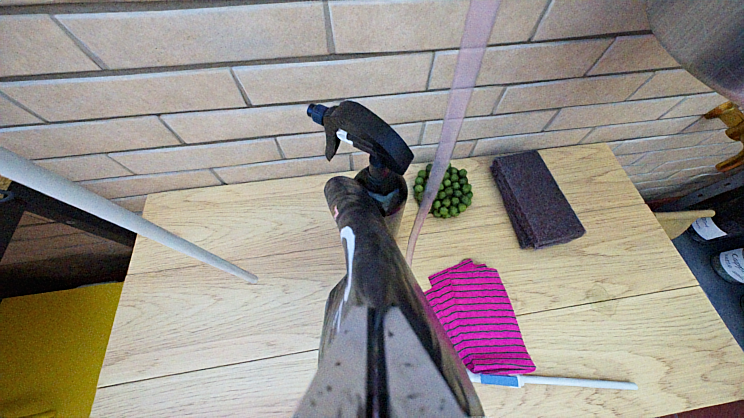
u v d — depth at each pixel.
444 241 0.487
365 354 0.071
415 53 0.343
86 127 0.365
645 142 0.639
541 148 0.594
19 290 0.878
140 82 0.319
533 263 0.473
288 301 0.435
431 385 0.062
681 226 0.897
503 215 0.513
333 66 0.338
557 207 0.470
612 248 0.489
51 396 0.563
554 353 0.412
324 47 0.315
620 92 0.465
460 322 0.421
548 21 0.327
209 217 0.495
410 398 0.058
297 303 0.434
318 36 0.302
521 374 0.386
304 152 0.480
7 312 0.630
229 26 0.279
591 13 0.327
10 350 0.597
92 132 0.374
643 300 0.451
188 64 0.310
